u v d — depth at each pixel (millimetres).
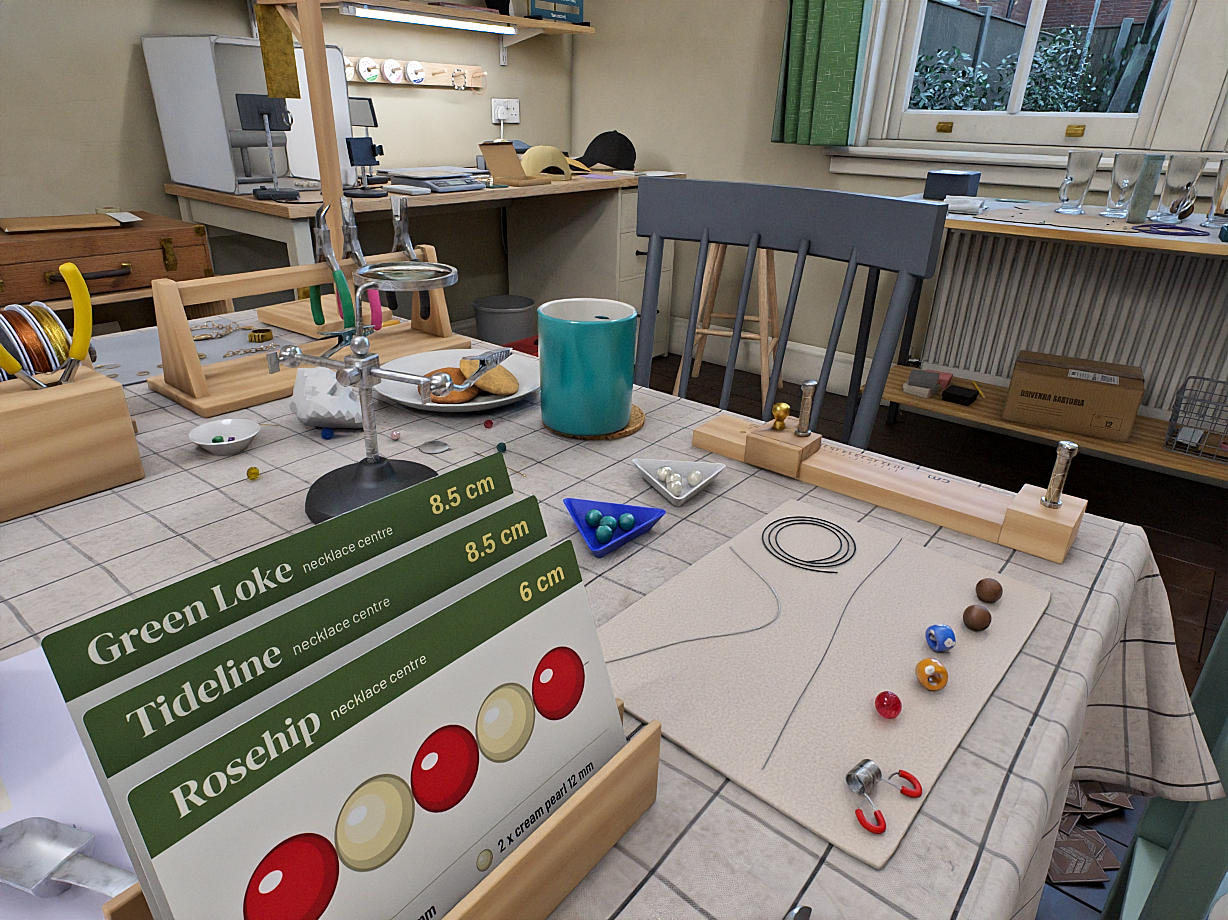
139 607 204
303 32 783
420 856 233
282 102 1917
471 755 248
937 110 2604
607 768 273
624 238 2923
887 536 502
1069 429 2116
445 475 277
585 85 3305
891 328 912
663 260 3161
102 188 2119
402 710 231
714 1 2848
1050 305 2393
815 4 2449
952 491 537
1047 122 2411
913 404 2314
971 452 2520
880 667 384
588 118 3347
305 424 632
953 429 2698
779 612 423
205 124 2002
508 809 258
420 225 2940
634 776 288
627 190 2859
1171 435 2110
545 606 274
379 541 256
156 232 1855
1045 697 373
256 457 590
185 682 199
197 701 201
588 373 600
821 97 2510
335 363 492
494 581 259
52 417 498
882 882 282
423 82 2764
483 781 251
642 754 288
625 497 547
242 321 932
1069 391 2084
